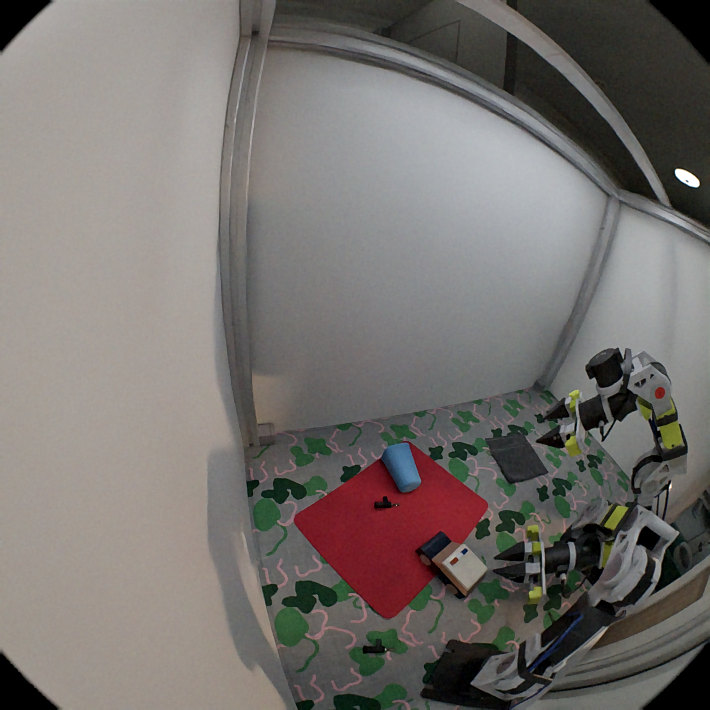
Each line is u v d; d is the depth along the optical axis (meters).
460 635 0.304
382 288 0.550
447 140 0.409
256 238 0.425
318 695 0.205
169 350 0.144
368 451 0.671
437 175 0.446
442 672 0.238
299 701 0.190
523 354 0.842
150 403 0.108
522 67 0.867
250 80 0.250
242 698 0.069
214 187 0.283
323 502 0.535
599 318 0.743
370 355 0.636
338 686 0.224
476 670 0.210
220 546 0.185
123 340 0.084
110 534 0.050
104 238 0.064
